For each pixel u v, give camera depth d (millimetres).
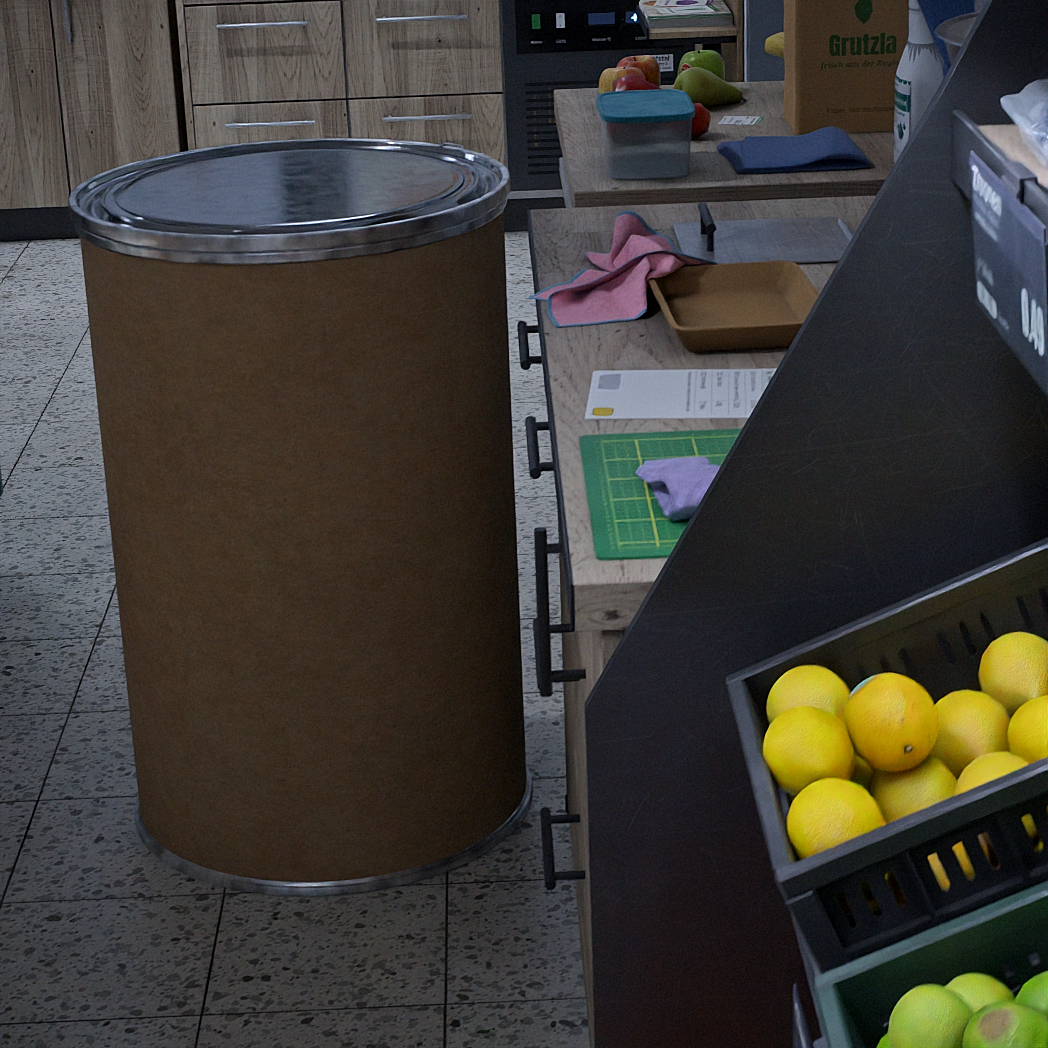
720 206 2950
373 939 3083
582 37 6394
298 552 3025
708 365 2328
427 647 3127
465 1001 2937
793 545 1746
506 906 3151
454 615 3144
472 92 6439
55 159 6610
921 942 1390
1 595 4240
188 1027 2904
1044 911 1382
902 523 1742
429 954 3043
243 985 2989
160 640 3153
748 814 1823
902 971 1394
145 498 3084
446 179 3136
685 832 1827
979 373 1703
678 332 2360
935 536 1746
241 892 3212
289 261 2887
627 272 2550
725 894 1847
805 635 1772
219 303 2919
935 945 1389
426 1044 2851
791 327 2355
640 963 1867
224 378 2953
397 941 3076
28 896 3220
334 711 3107
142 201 3079
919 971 1395
